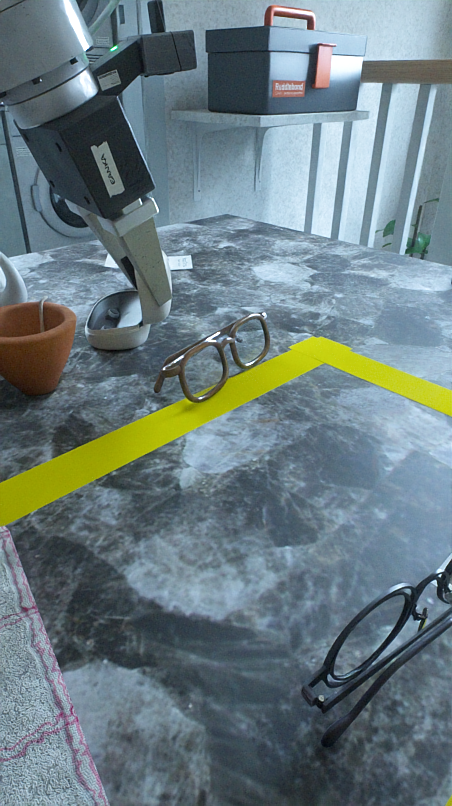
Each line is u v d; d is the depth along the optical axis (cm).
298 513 29.4
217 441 35.2
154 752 18.9
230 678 21.3
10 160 249.6
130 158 34.3
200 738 19.3
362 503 30.1
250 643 22.6
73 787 17.6
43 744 18.8
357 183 175.9
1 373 37.7
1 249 258.1
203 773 18.4
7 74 31.0
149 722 19.8
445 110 194.2
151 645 22.5
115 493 30.7
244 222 88.9
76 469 32.5
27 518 28.9
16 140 243.7
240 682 21.1
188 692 20.8
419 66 113.3
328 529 28.4
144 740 19.3
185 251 73.7
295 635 23.0
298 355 46.2
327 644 22.6
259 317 44.6
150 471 32.4
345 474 32.4
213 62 106.8
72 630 23.1
